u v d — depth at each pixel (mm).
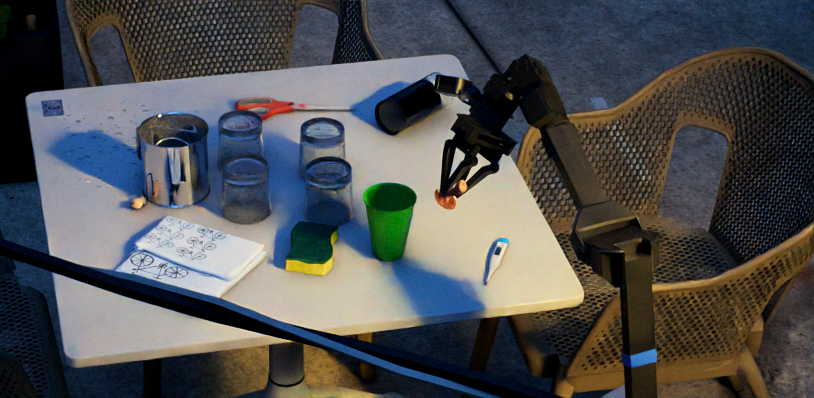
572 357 3263
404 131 3377
